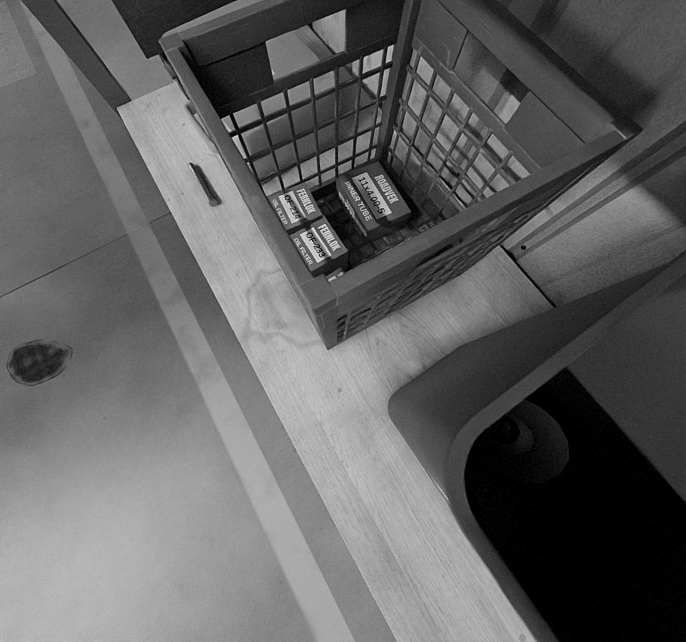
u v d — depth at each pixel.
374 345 0.432
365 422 0.402
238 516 0.511
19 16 0.894
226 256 0.477
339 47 0.601
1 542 0.506
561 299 0.446
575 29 0.269
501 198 0.175
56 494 0.525
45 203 0.701
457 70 0.395
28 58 0.840
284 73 0.440
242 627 0.468
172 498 0.521
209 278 0.466
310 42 0.614
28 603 0.481
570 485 0.372
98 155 0.739
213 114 0.197
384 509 0.373
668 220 0.283
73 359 0.594
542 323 0.221
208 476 0.530
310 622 0.468
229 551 0.497
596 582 0.268
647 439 0.262
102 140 0.753
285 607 0.474
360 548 0.361
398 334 0.436
